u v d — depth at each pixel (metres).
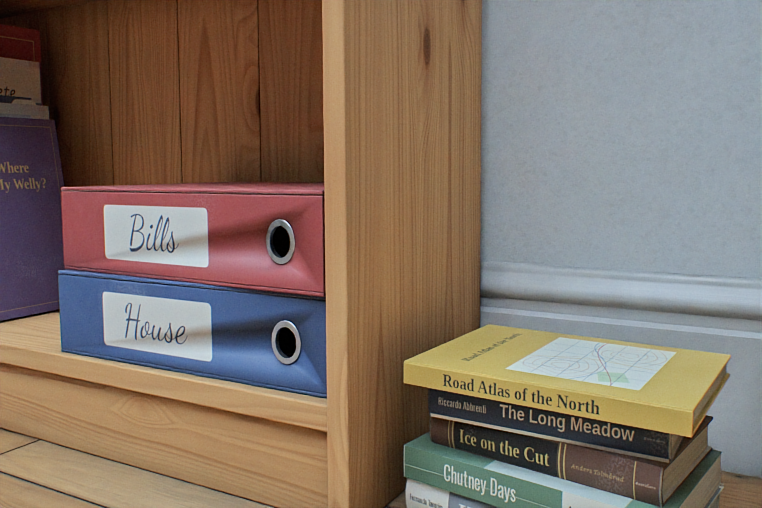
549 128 0.823
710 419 0.624
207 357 0.701
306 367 0.644
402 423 0.691
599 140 0.796
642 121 0.772
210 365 0.700
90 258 0.784
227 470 0.694
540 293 0.823
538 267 0.833
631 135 0.779
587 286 0.799
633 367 0.599
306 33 0.941
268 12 0.969
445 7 0.740
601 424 0.555
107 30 1.128
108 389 0.772
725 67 0.729
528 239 0.845
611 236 0.797
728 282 0.733
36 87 1.119
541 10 0.818
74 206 0.792
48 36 1.200
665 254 0.771
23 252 1.001
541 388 0.555
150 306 0.734
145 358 0.743
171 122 1.074
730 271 0.740
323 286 0.622
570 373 0.584
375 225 0.632
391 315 0.664
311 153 0.951
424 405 0.732
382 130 0.637
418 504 0.647
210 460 0.704
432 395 0.632
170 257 0.718
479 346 0.673
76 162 1.188
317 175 0.949
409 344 0.698
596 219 0.804
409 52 0.675
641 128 0.773
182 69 1.055
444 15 0.739
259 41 0.980
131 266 0.750
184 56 1.051
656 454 0.537
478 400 0.609
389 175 0.651
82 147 1.178
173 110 1.070
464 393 0.594
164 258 0.723
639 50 0.768
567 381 0.562
